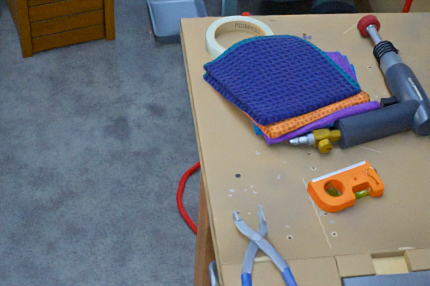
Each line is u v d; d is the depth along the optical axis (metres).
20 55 2.592
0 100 2.443
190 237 2.125
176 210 2.185
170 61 2.608
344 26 1.289
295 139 1.080
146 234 2.124
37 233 2.105
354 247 0.984
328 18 1.301
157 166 2.292
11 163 2.269
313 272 0.956
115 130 2.381
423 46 1.266
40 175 2.245
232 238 0.985
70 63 2.577
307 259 0.968
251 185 1.045
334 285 0.944
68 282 2.006
